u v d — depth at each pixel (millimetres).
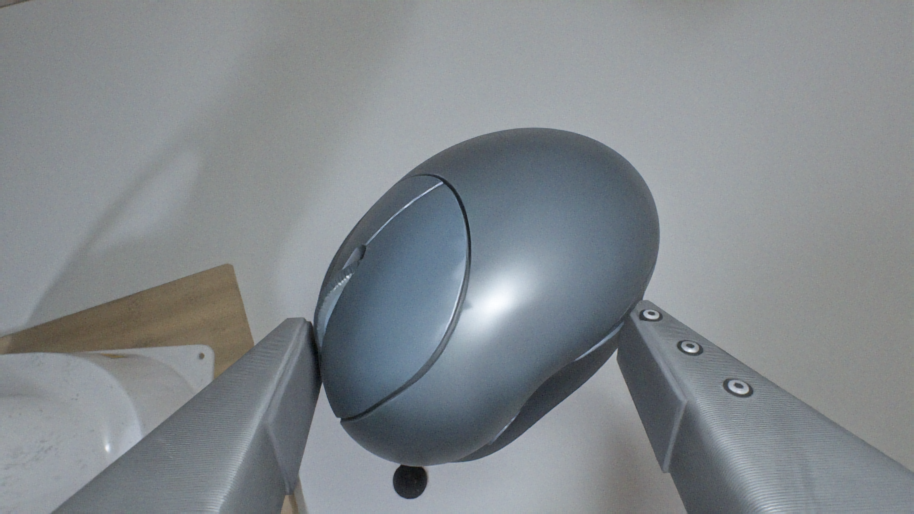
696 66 416
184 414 79
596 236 81
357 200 390
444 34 418
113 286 374
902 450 360
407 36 418
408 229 84
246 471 72
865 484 64
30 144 394
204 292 366
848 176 400
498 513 348
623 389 365
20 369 281
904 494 63
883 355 373
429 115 404
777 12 427
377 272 82
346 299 85
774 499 63
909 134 407
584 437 359
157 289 366
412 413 75
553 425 360
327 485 350
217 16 418
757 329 375
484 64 414
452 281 75
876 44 423
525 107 407
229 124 400
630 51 418
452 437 78
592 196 86
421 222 84
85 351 356
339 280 90
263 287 376
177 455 72
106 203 386
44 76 405
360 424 81
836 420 364
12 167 390
